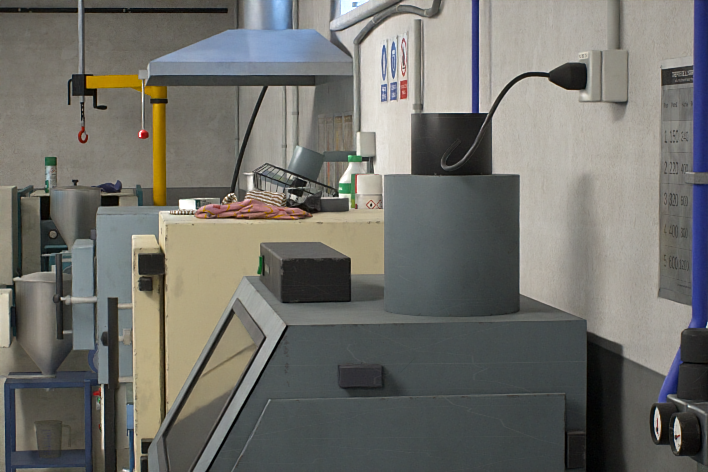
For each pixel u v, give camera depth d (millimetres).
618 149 2549
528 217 3122
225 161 11172
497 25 3362
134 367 3541
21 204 9149
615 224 2569
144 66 11079
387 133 4778
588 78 2495
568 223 2841
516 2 3198
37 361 7579
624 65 2491
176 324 3489
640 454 2455
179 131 11127
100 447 8005
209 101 11140
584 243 2743
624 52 2490
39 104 11011
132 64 11069
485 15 3472
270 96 8556
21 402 7951
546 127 2982
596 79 2488
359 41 5249
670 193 2296
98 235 6496
